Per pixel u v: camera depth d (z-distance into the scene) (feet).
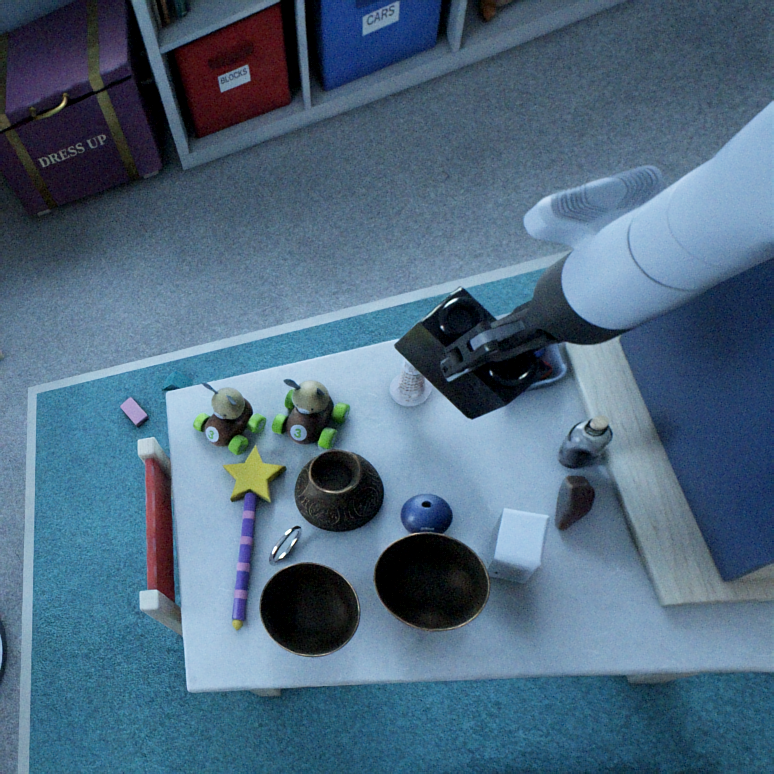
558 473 2.690
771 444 1.984
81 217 6.691
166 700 4.581
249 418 3.236
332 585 2.720
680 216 1.324
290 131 6.011
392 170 5.454
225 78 5.686
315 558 2.933
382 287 5.105
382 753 3.975
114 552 5.153
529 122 5.135
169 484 3.588
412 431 2.972
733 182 1.219
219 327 5.557
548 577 2.572
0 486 5.850
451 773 3.815
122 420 5.578
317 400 2.928
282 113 5.923
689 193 1.309
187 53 5.486
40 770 4.751
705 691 3.551
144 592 3.050
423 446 2.930
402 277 5.071
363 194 5.479
